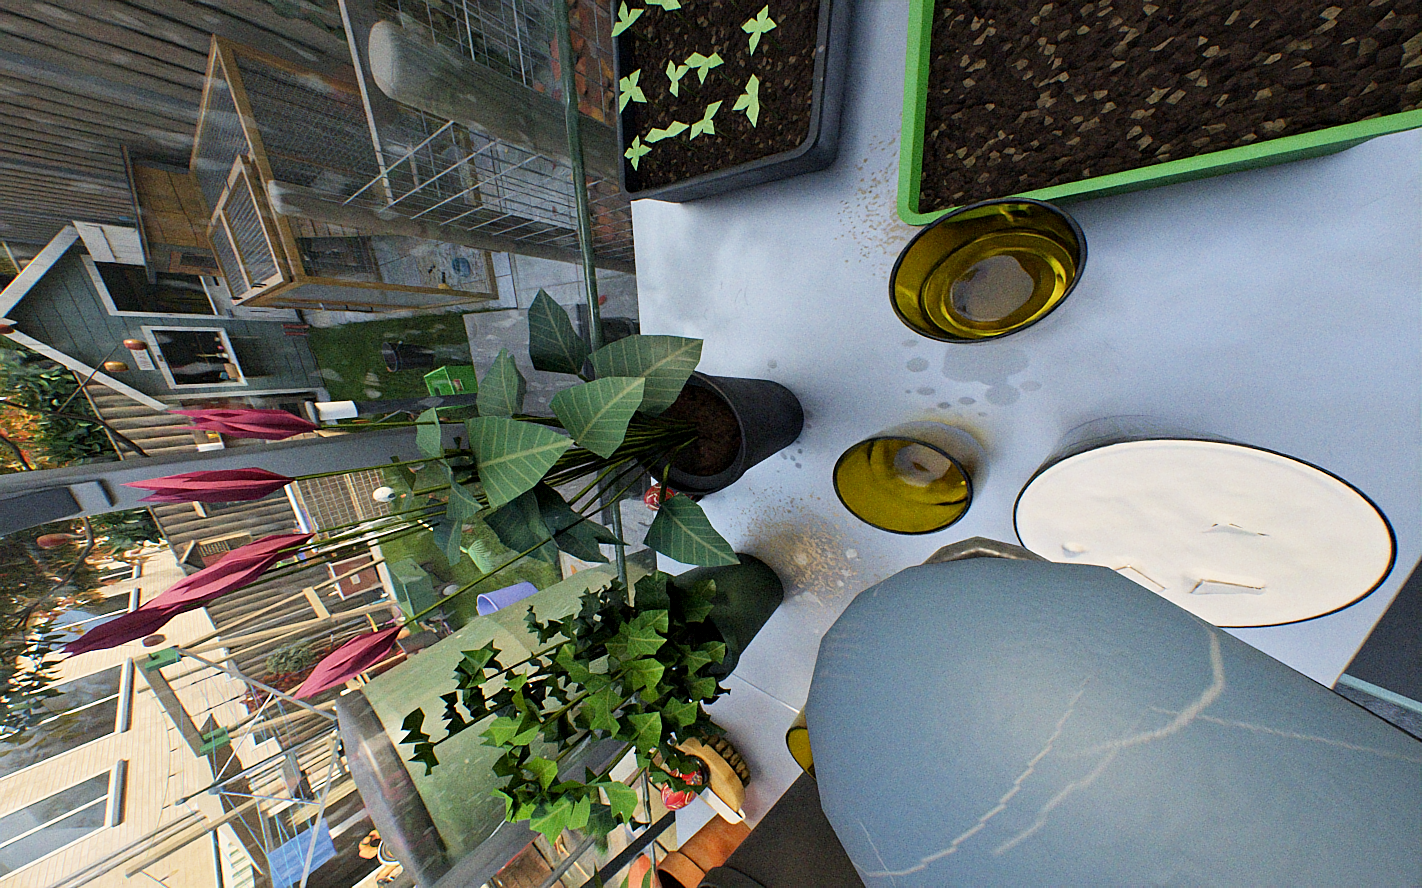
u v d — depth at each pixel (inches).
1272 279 7.48
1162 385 8.69
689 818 27.69
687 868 21.00
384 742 24.56
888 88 10.08
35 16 54.84
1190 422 8.60
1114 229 8.48
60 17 54.99
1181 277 8.12
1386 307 6.88
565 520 8.71
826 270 12.19
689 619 11.74
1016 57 7.57
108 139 87.73
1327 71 5.80
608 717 9.35
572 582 39.83
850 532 14.18
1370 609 7.87
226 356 185.11
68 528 110.70
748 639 14.28
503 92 15.99
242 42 59.38
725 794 20.78
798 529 15.47
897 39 9.72
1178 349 8.41
